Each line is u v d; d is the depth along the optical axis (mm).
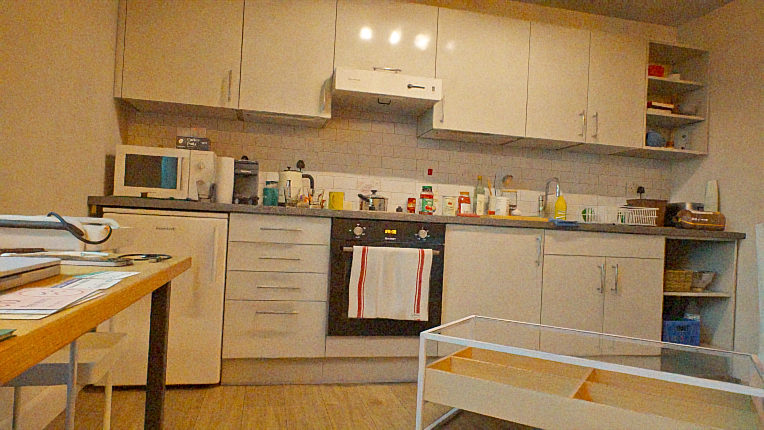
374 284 2500
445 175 3338
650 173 3697
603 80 3240
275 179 3089
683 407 1725
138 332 2351
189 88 2673
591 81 3221
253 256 2485
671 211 3467
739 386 1431
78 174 2179
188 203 2399
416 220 2653
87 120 2252
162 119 2945
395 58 2929
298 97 2802
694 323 3130
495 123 3069
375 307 2507
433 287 2650
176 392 2379
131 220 2346
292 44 2796
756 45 3134
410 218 2646
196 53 2682
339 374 2644
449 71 3004
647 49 3316
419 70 2962
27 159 1710
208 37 2696
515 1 3466
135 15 2615
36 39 1728
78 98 2133
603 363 1615
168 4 2652
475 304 2748
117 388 2394
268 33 2767
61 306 427
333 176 3170
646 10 3504
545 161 3504
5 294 490
